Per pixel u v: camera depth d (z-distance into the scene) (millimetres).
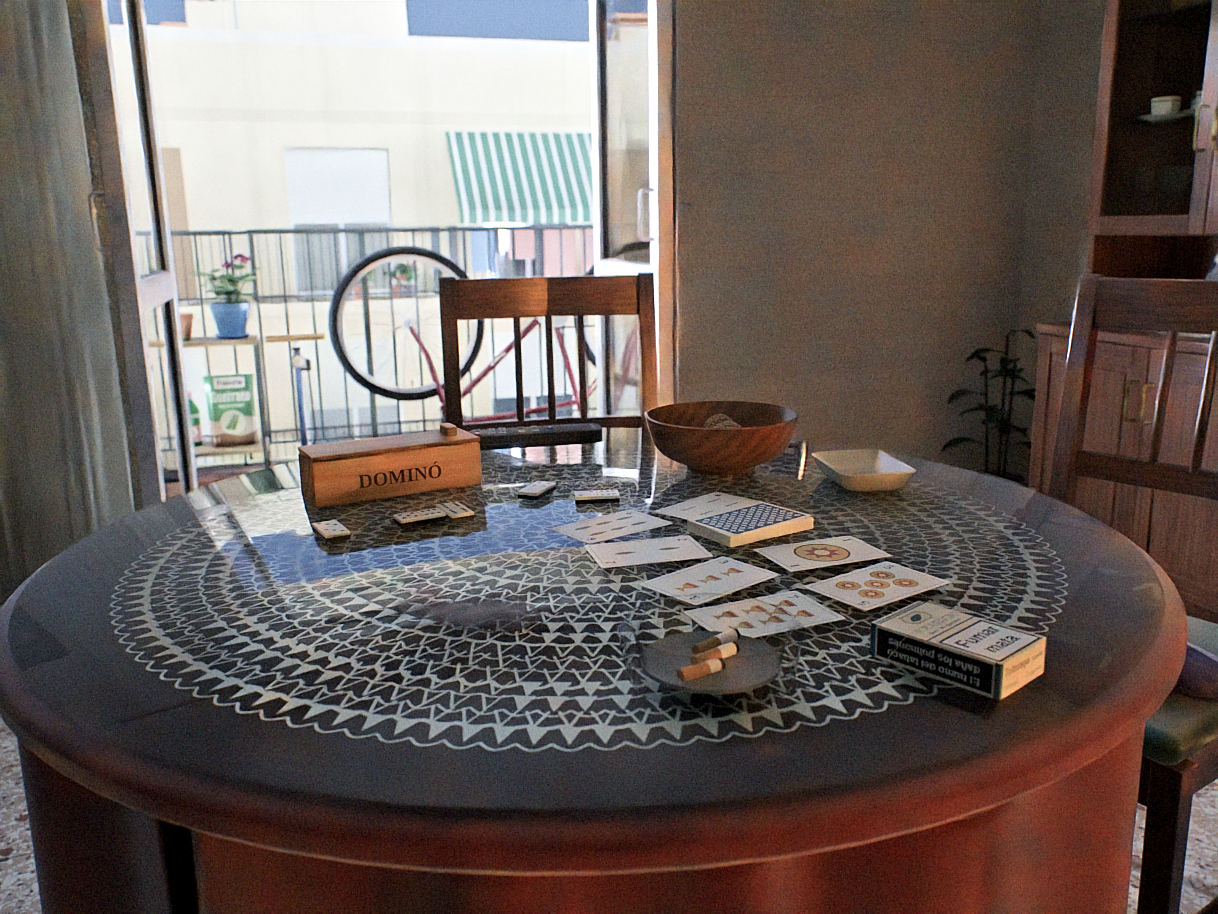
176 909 1089
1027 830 581
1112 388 2698
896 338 3556
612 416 1943
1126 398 2609
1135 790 681
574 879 499
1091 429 2781
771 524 886
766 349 3418
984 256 3593
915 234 3495
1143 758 1138
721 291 3328
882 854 530
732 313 3355
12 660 676
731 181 3262
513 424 1914
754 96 3228
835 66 3287
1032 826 589
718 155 3232
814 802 494
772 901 512
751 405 1198
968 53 3416
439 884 499
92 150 2721
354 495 1019
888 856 530
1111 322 1539
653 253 2599
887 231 3462
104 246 2775
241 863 531
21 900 1602
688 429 1060
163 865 557
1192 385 2457
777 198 3320
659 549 856
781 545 861
